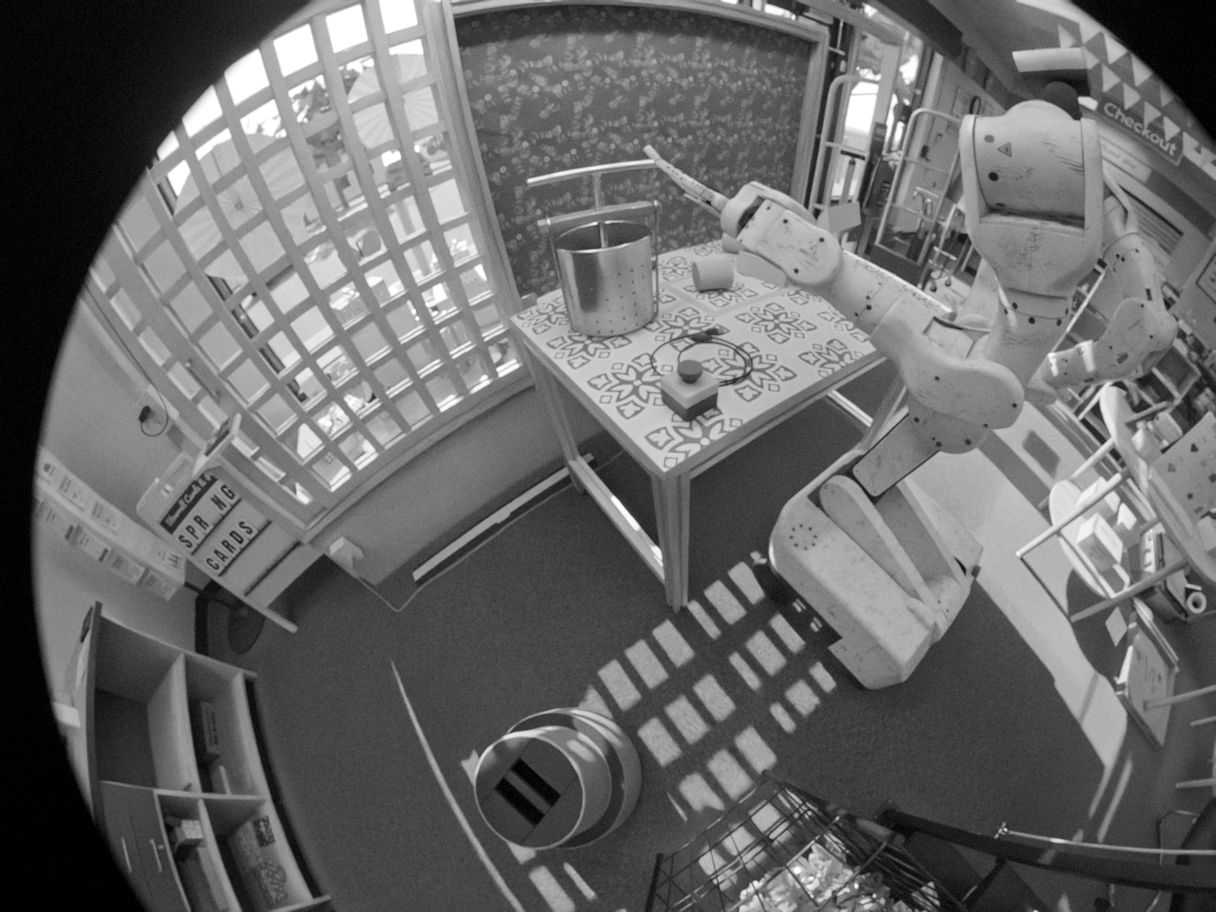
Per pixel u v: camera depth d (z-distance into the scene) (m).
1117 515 1.050
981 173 0.187
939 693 1.118
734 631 1.234
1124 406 0.829
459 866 0.825
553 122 0.471
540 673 1.154
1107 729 0.962
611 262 0.562
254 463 0.636
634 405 0.613
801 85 0.610
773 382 0.647
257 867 0.541
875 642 0.868
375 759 0.959
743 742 1.069
